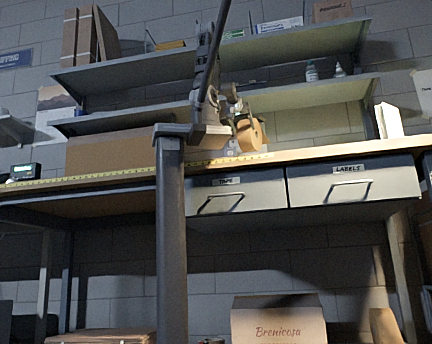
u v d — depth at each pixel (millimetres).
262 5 2305
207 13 2378
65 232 2054
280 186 1222
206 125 1116
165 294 1028
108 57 2076
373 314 1439
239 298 1470
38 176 2092
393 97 1963
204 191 1276
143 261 2019
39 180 1391
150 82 2222
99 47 2195
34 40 2647
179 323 1014
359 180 1134
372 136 1870
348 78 1712
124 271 2027
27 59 2605
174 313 1018
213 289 1895
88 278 2062
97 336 1472
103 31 2128
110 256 2069
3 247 2236
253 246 1911
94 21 2167
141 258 2025
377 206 1239
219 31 1000
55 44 2592
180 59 2003
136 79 2181
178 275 1051
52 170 2311
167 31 2410
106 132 2193
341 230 1836
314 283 1798
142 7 2513
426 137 1126
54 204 1678
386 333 1355
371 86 1748
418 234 1755
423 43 2008
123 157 1921
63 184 1364
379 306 1709
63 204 1688
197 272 1937
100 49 2056
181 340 1003
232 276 1892
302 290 1802
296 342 1299
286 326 1319
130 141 1938
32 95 2512
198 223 1418
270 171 1243
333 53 2019
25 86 2547
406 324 1576
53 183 1375
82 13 2161
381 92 1985
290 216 1363
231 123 1663
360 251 1792
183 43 1927
